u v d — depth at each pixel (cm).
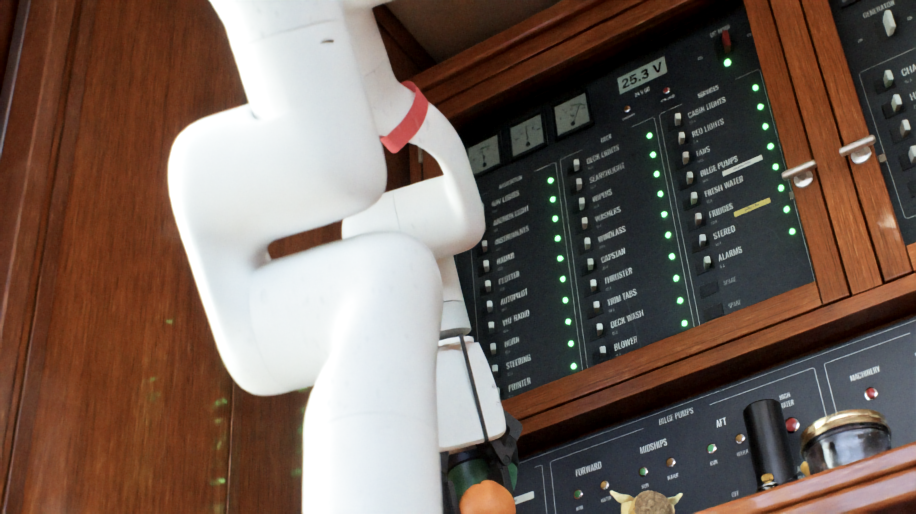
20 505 92.3
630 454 141.9
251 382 80.3
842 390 132.1
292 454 129.4
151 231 118.9
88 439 101.8
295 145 75.4
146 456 107.8
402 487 70.5
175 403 113.9
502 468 112.3
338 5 77.2
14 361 96.4
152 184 121.5
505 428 113.8
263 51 74.6
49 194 106.9
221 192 76.3
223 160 76.1
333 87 75.9
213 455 116.8
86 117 115.1
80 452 100.4
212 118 78.6
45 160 107.3
